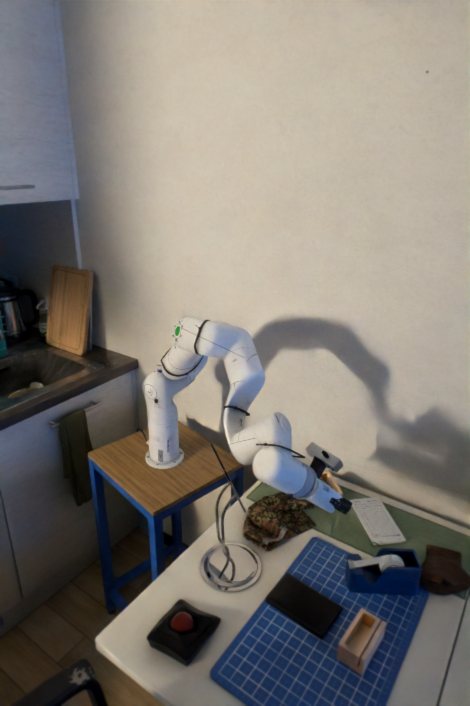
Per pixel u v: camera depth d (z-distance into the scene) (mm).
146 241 1705
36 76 1589
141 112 1544
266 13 1223
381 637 980
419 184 1141
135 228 1716
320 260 1346
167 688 899
